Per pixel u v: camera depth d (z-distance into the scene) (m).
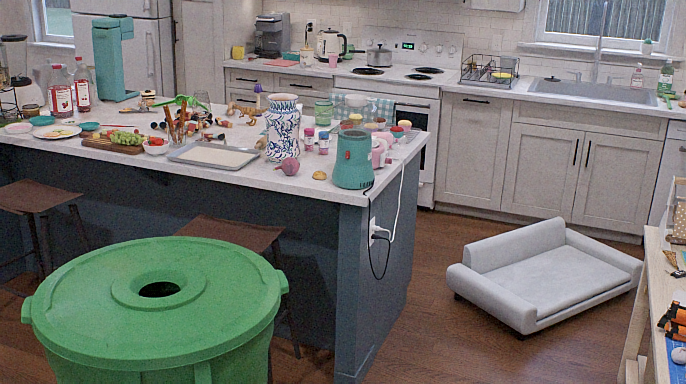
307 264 2.983
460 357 3.075
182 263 2.013
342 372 2.796
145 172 2.947
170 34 4.923
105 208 3.323
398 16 4.882
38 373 2.858
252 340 1.777
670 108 3.870
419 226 4.437
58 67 3.231
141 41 4.810
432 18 4.796
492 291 3.266
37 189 3.115
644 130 3.957
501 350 3.135
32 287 3.536
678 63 4.294
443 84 4.302
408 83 4.372
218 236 2.704
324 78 4.602
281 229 2.755
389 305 3.165
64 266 1.997
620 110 3.935
